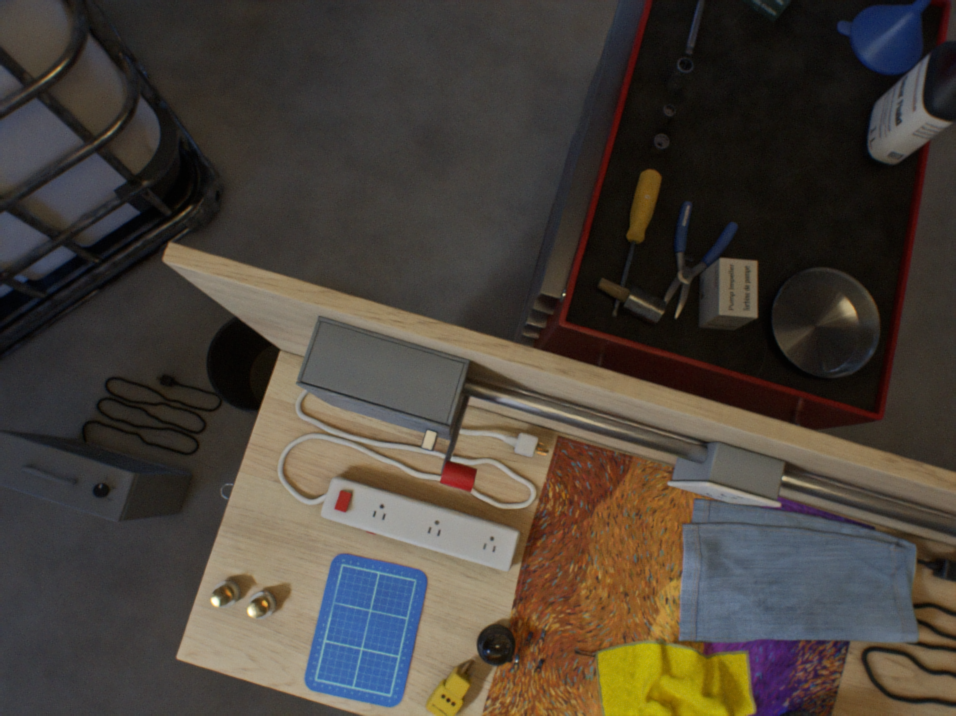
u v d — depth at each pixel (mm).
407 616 906
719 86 993
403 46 2029
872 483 634
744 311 859
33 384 1814
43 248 1541
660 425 657
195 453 1806
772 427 566
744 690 910
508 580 922
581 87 2035
